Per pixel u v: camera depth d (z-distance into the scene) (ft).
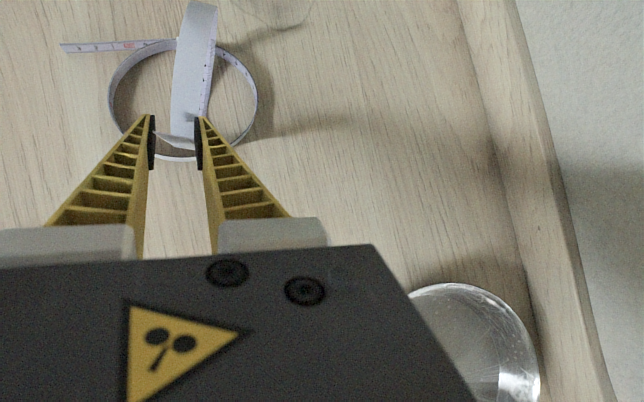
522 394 0.952
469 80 1.126
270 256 0.269
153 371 0.182
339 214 0.968
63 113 0.810
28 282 0.214
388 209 1.009
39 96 0.800
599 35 0.822
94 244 0.266
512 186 1.087
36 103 0.797
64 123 0.809
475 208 1.087
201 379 0.184
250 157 0.917
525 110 0.992
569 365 1.015
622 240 0.865
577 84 0.892
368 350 0.215
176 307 0.218
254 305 0.229
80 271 0.228
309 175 0.955
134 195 0.357
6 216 0.762
